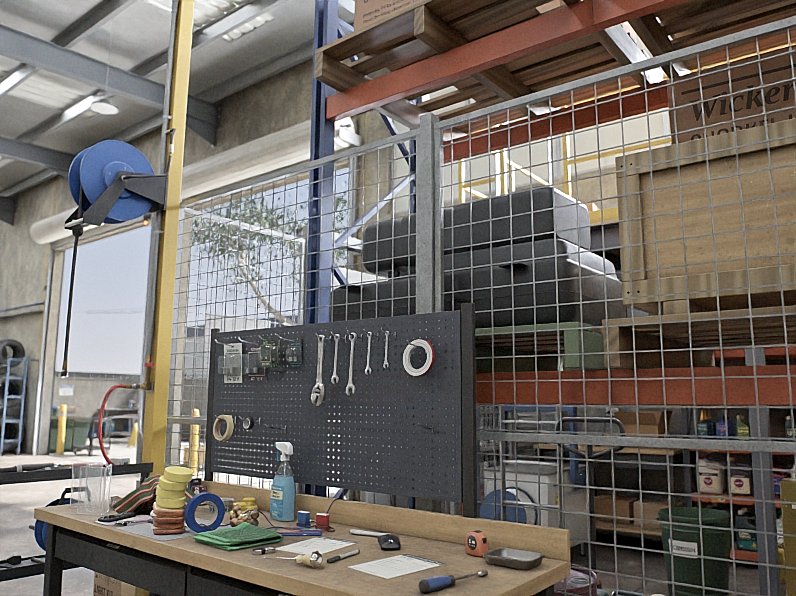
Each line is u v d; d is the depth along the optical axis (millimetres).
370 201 8728
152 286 3064
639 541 5977
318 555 1627
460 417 1961
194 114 10877
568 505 5167
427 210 2263
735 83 2380
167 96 3219
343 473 2376
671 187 1775
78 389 19521
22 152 12661
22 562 2603
